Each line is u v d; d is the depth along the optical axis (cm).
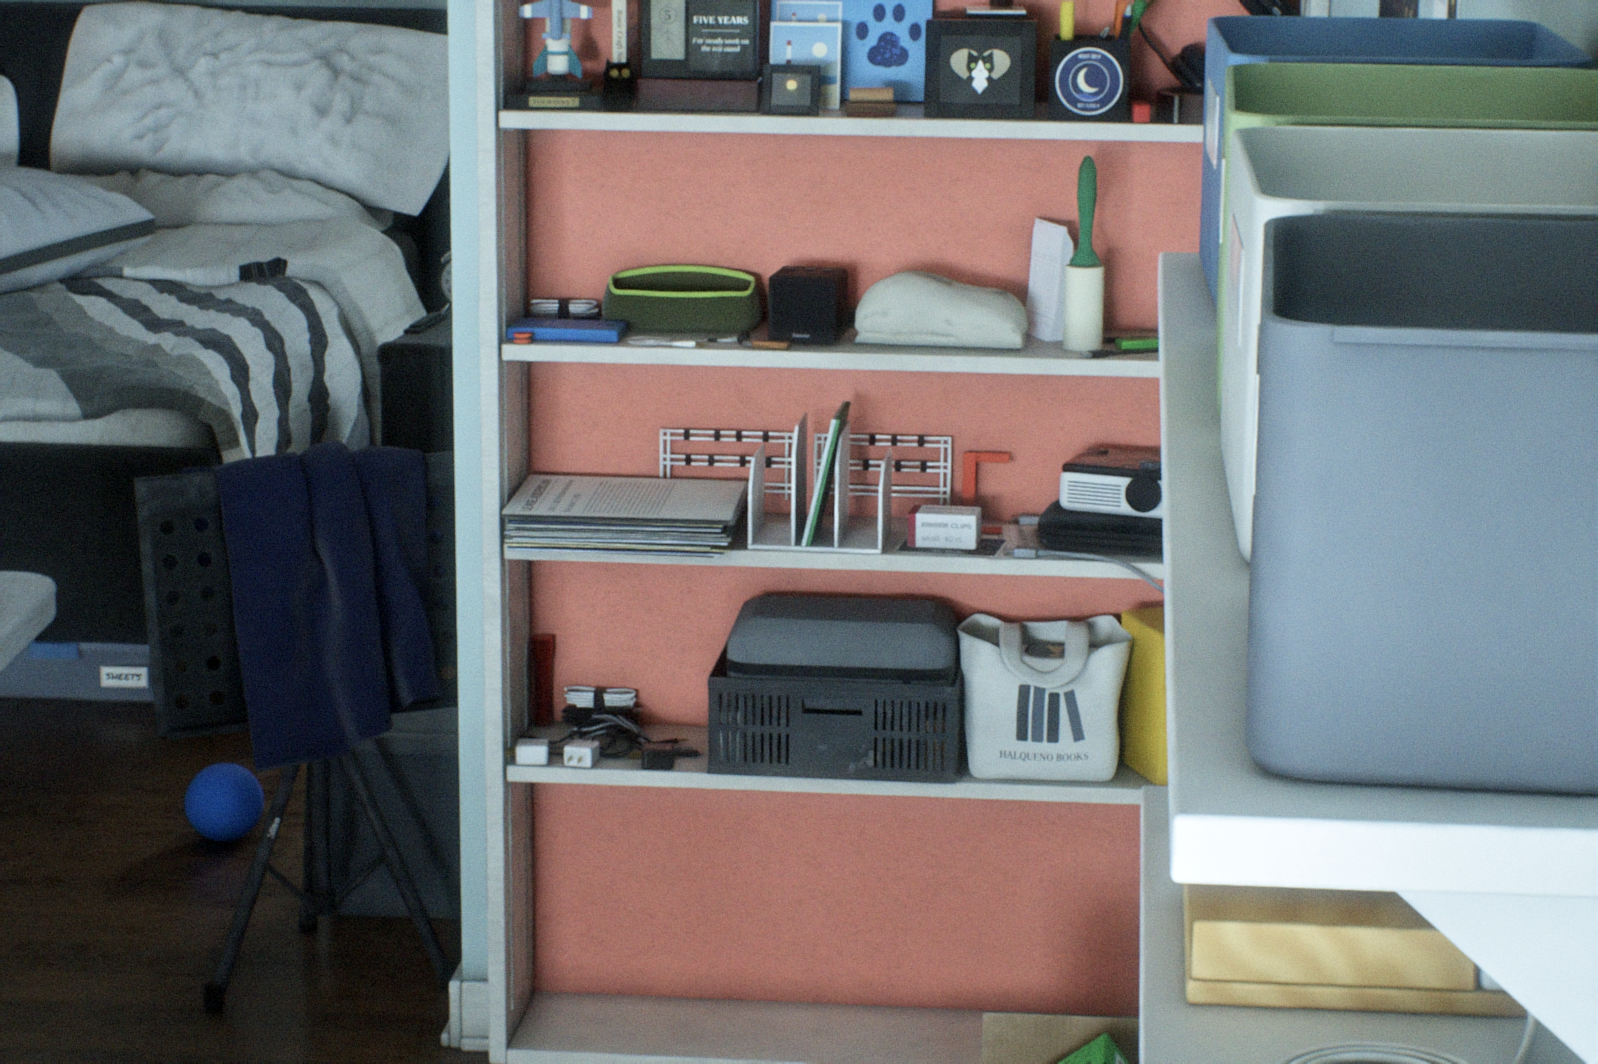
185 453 599.0
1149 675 433.5
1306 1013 156.2
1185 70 424.0
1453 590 91.5
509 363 434.7
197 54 777.6
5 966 498.3
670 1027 455.2
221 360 624.6
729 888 462.0
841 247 440.9
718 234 441.9
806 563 429.4
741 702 434.3
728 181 440.3
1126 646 434.5
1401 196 131.6
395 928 515.0
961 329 424.1
